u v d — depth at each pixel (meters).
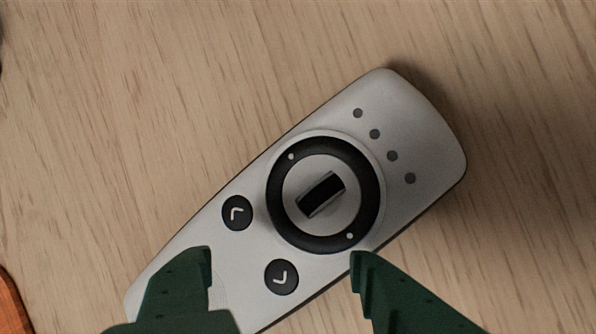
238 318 0.148
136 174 0.187
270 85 0.167
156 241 0.183
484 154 0.142
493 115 0.141
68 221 0.199
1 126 0.213
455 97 0.145
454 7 0.145
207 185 0.175
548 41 0.136
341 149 0.135
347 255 0.135
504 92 0.140
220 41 0.174
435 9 0.147
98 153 0.194
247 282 0.146
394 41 0.151
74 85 0.198
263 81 0.168
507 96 0.140
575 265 0.133
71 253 0.199
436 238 0.147
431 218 0.147
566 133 0.134
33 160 0.206
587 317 0.132
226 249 0.149
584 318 0.133
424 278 0.148
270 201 0.143
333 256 0.136
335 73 0.158
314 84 0.161
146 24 0.185
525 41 0.138
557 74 0.135
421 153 0.129
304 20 0.162
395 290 0.095
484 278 0.142
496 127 0.141
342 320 0.157
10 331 0.206
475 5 0.143
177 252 0.156
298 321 0.163
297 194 0.140
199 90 0.177
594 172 0.132
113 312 0.191
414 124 0.130
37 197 0.205
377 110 0.133
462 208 0.144
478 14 0.143
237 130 0.171
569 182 0.134
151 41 0.185
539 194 0.137
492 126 0.141
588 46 0.132
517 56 0.139
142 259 0.186
